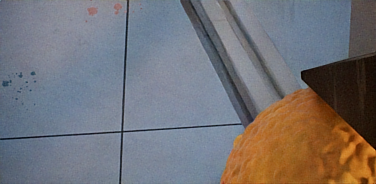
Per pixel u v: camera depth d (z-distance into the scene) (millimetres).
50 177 1494
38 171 1483
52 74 1399
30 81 1397
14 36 1352
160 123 1490
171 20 1400
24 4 1330
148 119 1481
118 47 1402
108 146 1489
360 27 438
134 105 1461
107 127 1470
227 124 1521
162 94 1463
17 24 1344
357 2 436
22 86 1398
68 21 1361
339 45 1493
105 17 1372
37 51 1374
